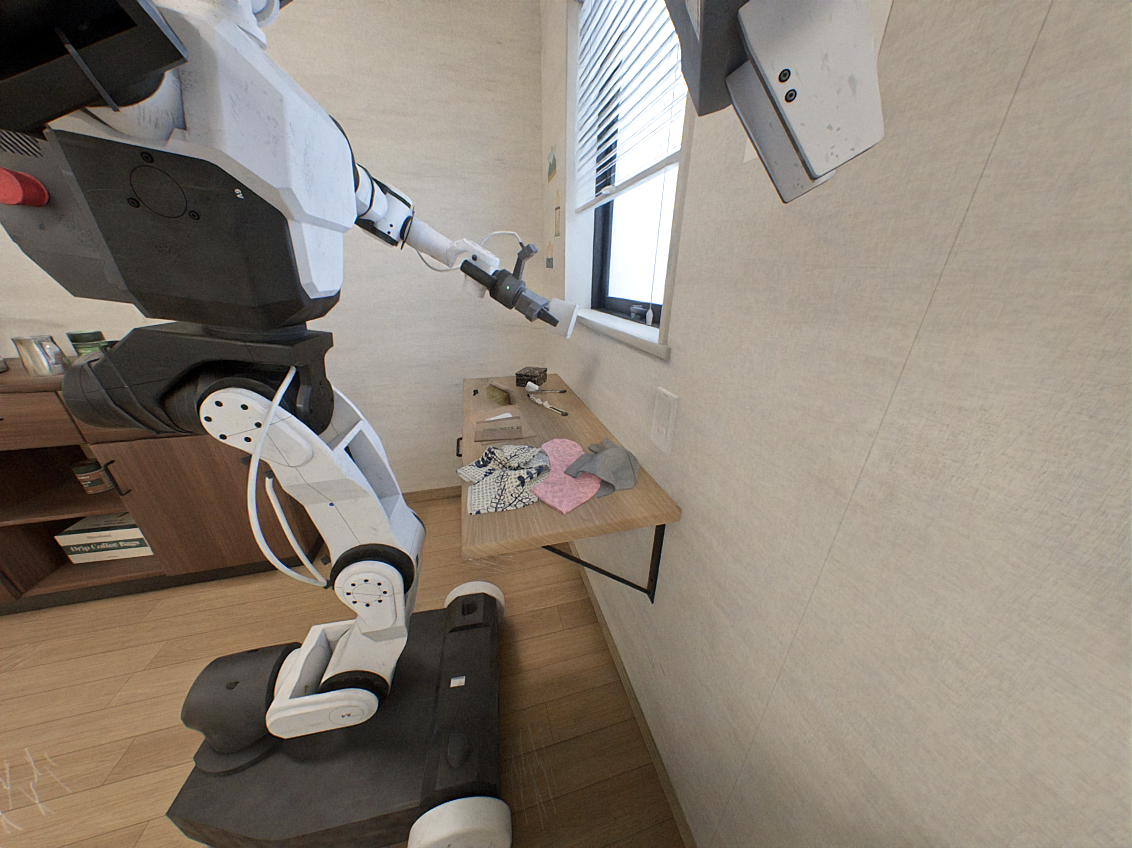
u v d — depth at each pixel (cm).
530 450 75.7
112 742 90.8
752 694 51.4
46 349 102.3
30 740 90.9
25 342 99.4
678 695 73.4
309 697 71.1
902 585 31.2
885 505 31.9
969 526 26.5
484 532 58.4
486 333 164.7
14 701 99.0
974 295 25.1
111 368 44.5
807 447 39.0
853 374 33.6
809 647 41.2
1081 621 21.8
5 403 97.0
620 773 86.5
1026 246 22.6
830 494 36.9
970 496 26.3
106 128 32.0
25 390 97.0
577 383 124.6
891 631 32.4
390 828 70.0
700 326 55.1
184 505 119.3
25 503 119.5
